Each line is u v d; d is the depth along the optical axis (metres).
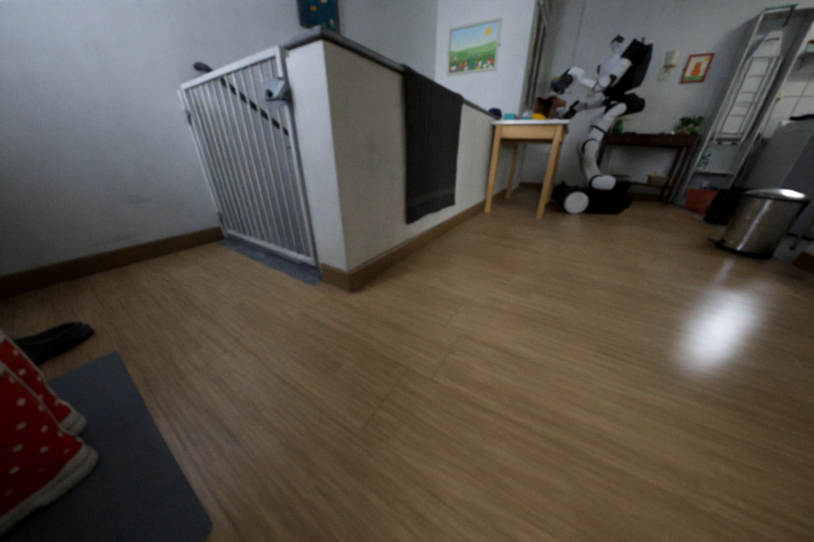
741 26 2.199
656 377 0.572
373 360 0.619
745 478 0.378
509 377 0.576
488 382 0.563
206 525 0.320
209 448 0.416
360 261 0.934
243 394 0.517
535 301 0.877
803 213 1.689
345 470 0.396
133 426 0.433
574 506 0.354
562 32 2.922
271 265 1.106
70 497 0.332
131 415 0.451
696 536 0.317
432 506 0.356
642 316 0.798
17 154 0.772
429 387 0.550
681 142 2.532
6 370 0.284
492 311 0.819
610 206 2.170
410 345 0.670
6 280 0.804
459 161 1.532
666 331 0.728
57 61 0.793
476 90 2.762
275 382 0.549
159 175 1.110
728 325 0.754
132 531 0.305
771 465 0.393
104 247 1.009
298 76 0.668
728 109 2.373
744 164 2.496
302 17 1.458
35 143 0.798
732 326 0.749
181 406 0.484
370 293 0.909
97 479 0.356
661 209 2.549
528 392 0.539
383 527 0.332
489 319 0.780
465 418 0.484
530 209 2.319
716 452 0.416
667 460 0.408
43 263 0.874
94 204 0.955
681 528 0.326
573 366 0.606
